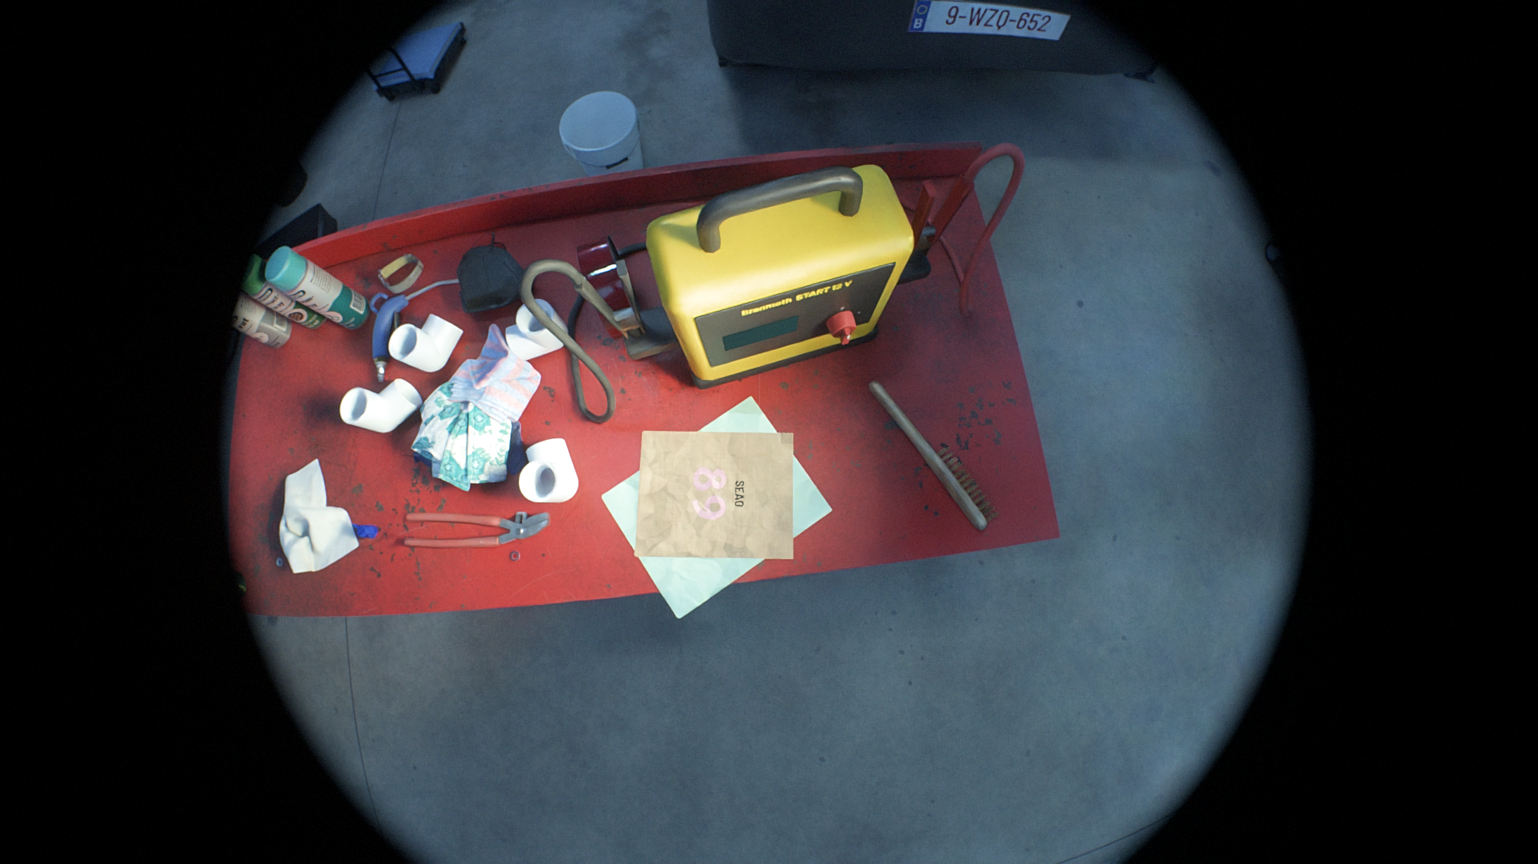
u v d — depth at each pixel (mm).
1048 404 1689
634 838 1412
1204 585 1555
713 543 713
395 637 1533
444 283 797
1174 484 1629
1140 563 1575
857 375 767
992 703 1493
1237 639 1511
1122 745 1453
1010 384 763
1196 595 1549
